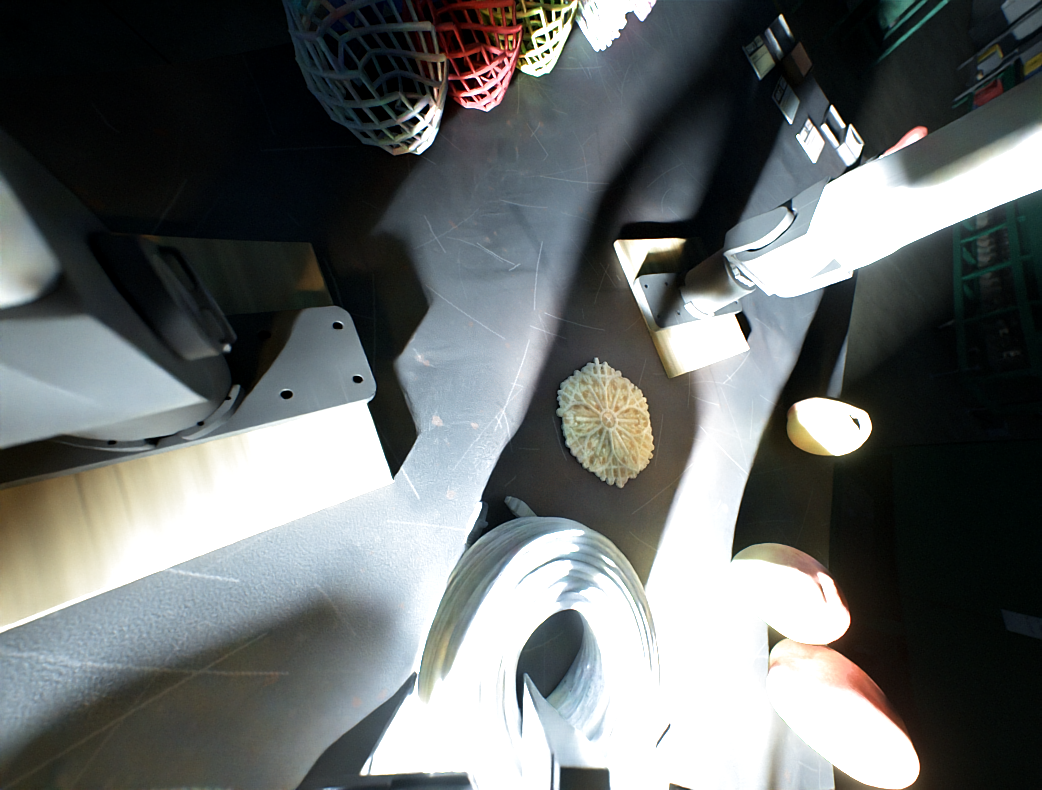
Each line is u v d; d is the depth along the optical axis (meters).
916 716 1.570
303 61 0.255
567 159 0.411
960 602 1.345
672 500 0.350
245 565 0.190
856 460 1.914
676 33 0.623
